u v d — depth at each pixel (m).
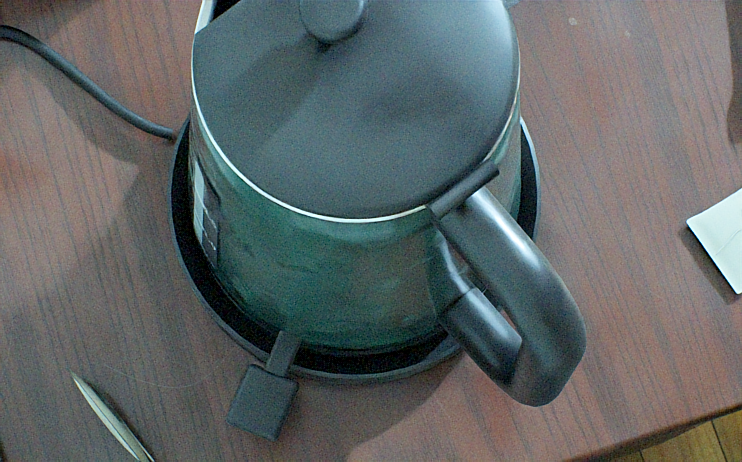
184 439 0.734
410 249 0.582
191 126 0.600
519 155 0.641
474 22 0.549
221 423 0.736
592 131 0.773
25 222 0.756
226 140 0.541
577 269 0.757
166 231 0.757
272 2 0.550
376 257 0.582
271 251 0.600
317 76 0.541
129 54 0.777
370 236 0.559
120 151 0.765
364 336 0.686
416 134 0.539
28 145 0.765
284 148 0.538
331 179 0.536
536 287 0.544
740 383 0.746
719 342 0.750
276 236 0.579
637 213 0.764
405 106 0.540
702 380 0.746
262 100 0.540
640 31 0.785
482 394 0.742
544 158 0.769
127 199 0.760
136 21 0.781
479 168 0.541
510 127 0.566
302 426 0.737
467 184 0.539
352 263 0.587
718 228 0.757
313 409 0.739
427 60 0.544
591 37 0.784
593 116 0.774
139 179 0.762
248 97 0.541
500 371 0.669
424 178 0.538
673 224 0.763
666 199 0.765
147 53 0.777
